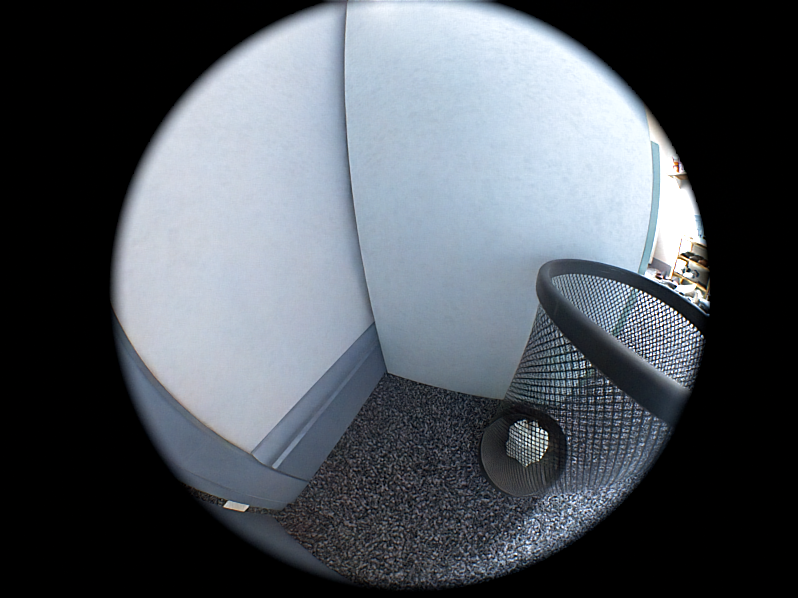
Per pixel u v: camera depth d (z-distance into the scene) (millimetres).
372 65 95
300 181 139
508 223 140
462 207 152
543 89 61
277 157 106
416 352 270
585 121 59
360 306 272
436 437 207
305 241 163
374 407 265
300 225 153
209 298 78
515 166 113
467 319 205
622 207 76
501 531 62
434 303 214
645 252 75
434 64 82
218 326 85
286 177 123
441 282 198
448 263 184
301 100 97
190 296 63
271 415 122
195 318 66
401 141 140
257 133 78
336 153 171
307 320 177
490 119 100
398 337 270
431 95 104
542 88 61
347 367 228
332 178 178
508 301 174
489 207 141
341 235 213
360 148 157
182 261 55
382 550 57
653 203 51
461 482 140
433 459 178
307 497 109
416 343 260
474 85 85
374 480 148
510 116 91
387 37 66
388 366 324
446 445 196
